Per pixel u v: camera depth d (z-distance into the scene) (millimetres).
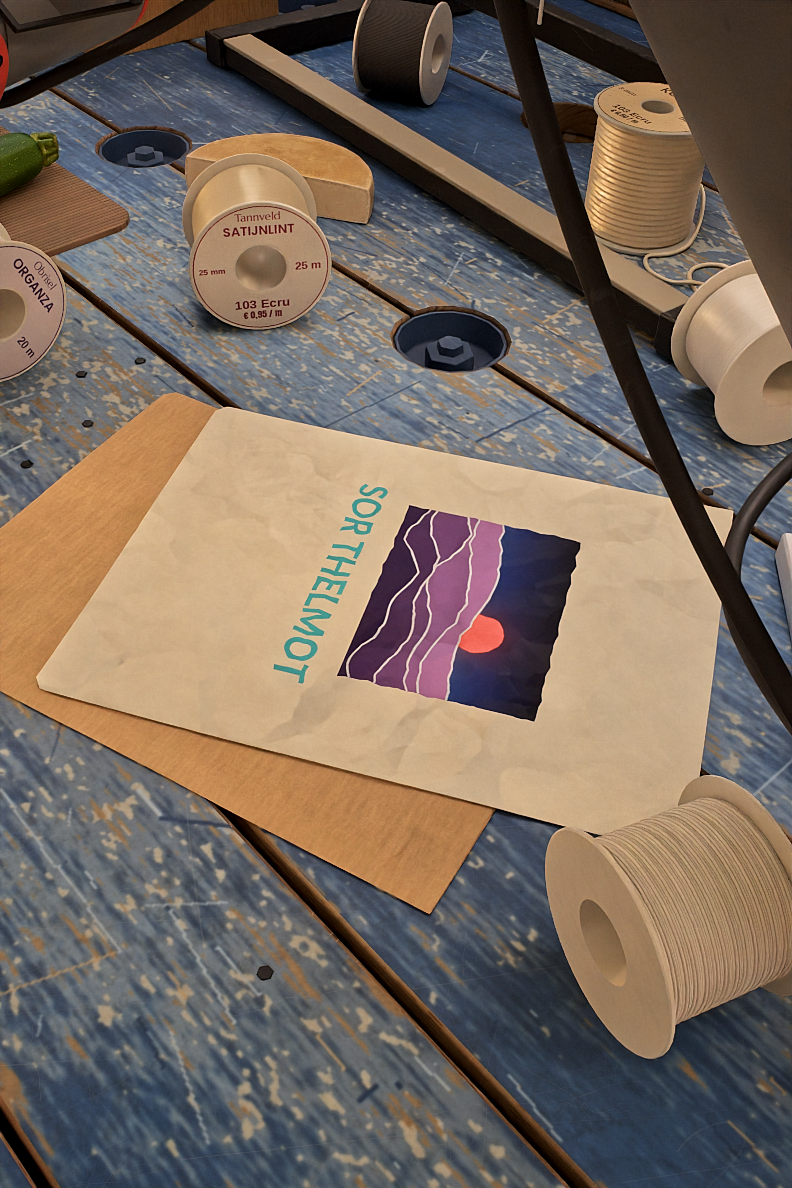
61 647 540
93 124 940
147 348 719
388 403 686
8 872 460
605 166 793
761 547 609
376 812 486
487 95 1004
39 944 439
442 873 466
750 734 522
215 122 948
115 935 443
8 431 657
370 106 912
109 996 426
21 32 530
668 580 588
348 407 682
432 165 843
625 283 736
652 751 512
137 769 497
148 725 512
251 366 708
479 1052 417
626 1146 395
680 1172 389
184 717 514
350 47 1071
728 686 542
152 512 608
